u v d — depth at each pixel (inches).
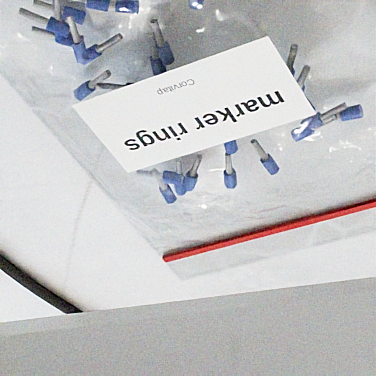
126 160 9.93
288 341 3.14
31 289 12.43
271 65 8.86
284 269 11.90
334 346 3.08
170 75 9.06
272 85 9.03
